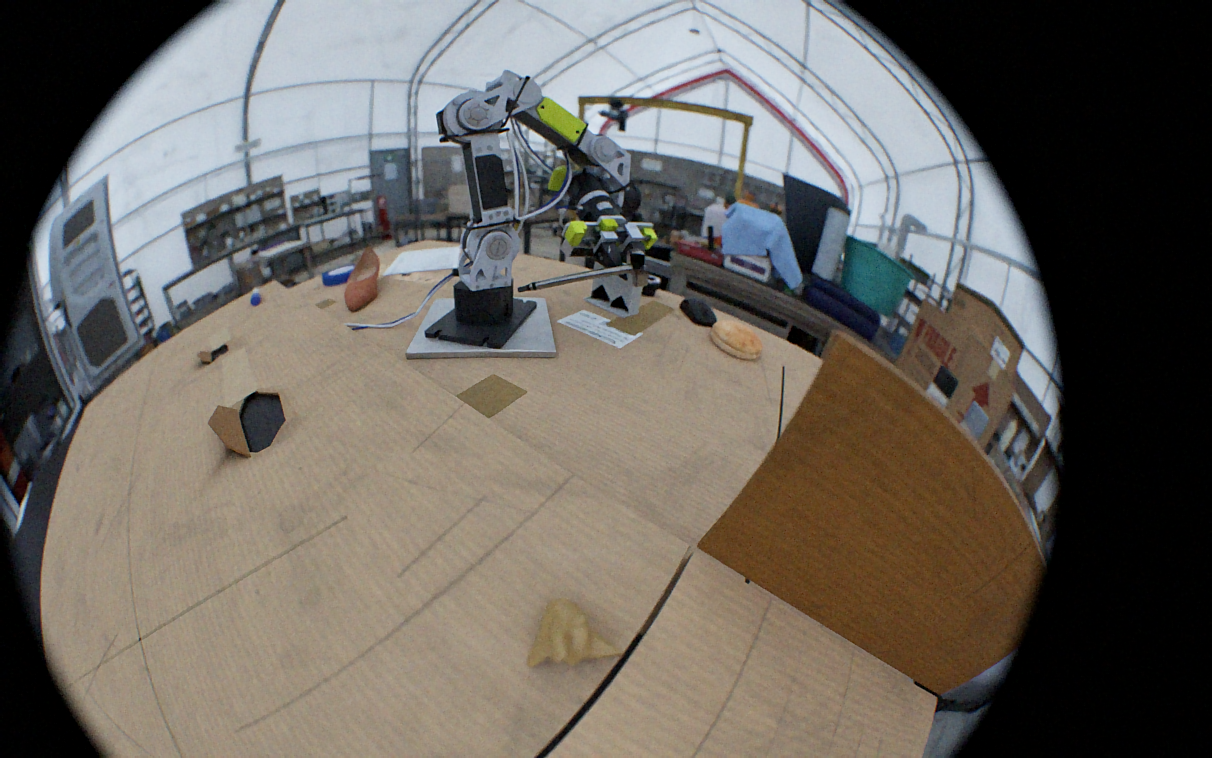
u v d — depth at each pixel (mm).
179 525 175
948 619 53
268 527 193
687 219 6416
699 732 112
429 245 1065
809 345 1561
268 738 88
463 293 467
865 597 110
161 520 173
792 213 932
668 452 339
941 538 62
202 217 2595
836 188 5659
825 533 121
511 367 446
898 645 90
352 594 169
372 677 134
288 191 3946
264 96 2142
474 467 248
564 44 4124
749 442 355
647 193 6505
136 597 112
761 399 425
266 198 3477
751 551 165
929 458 64
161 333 2630
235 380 334
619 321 577
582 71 5561
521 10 2618
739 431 369
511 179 7779
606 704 131
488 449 262
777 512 140
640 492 300
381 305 620
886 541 92
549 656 142
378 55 2864
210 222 2843
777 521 142
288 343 403
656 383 434
